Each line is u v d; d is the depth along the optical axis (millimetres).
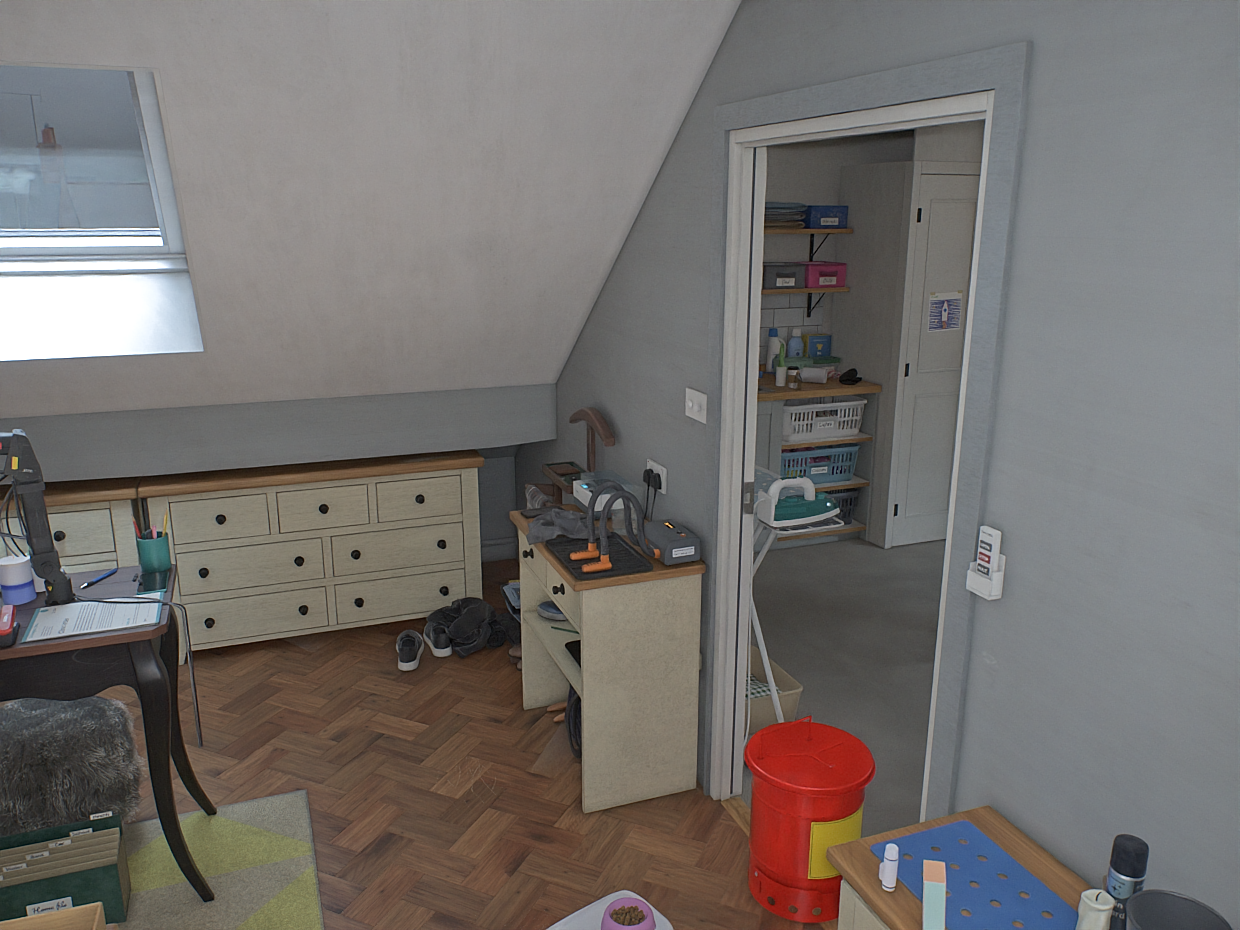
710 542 2900
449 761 3297
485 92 2569
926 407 5237
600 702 2935
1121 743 1557
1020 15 1616
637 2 2400
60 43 2150
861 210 5282
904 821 2979
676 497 3143
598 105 2709
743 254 2644
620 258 3415
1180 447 1409
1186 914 1390
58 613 2446
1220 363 1339
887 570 5047
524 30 2404
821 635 4277
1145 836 1529
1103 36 1468
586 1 2363
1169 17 1364
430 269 3265
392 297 3371
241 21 2200
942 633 1952
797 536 5315
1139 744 1524
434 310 3508
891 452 5227
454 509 4248
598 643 2883
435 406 4110
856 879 1651
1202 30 1320
